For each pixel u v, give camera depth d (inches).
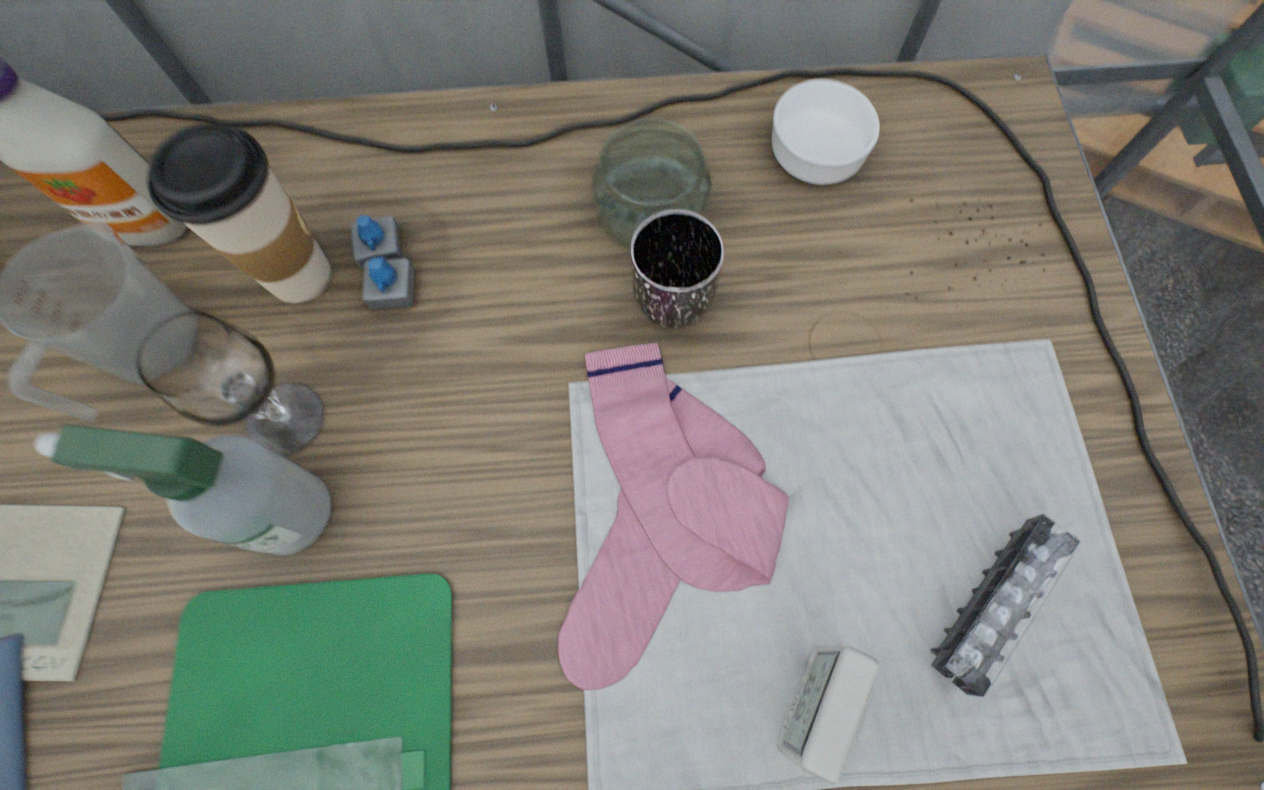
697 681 21.55
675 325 24.40
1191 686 21.67
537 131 28.89
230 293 26.16
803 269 26.73
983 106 29.33
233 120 28.70
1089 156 63.94
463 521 23.27
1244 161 37.27
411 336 25.60
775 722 21.16
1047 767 20.79
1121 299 26.41
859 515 23.40
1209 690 21.63
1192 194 61.36
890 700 21.40
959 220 27.57
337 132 28.80
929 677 21.64
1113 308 26.27
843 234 27.29
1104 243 27.27
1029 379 25.17
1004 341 25.75
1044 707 21.37
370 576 22.61
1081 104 43.59
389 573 22.65
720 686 21.51
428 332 25.67
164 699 21.27
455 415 24.56
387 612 22.10
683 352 25.48
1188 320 58.92
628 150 28.59
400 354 25.35
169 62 32.67
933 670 21.71
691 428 24.32
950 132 29.09
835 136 28.56
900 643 21.99
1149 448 24.11
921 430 24.46
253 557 22.78
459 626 22.10
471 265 26.66
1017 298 26.38
